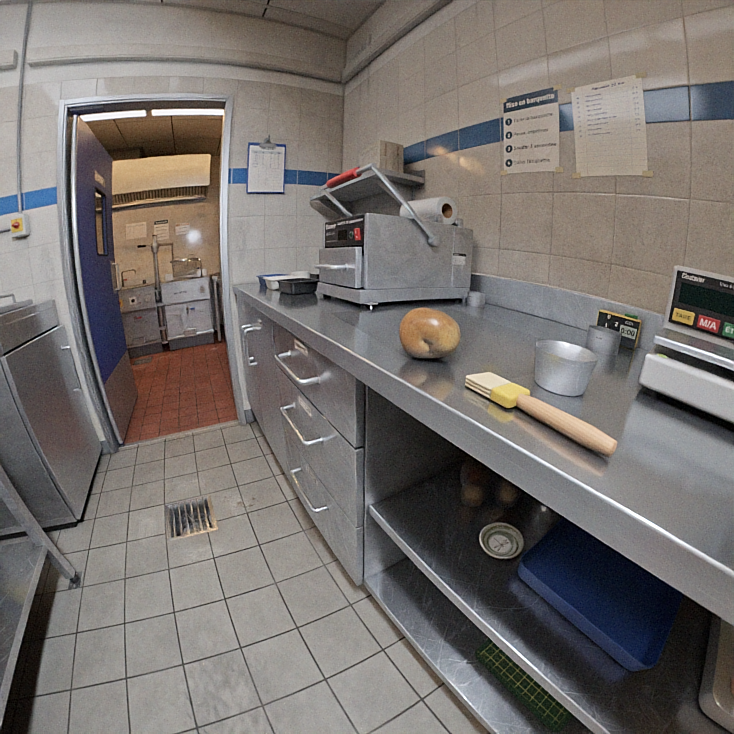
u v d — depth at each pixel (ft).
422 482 2.356
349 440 1.922
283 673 1.898
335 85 4.626
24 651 1.166
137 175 7.578
